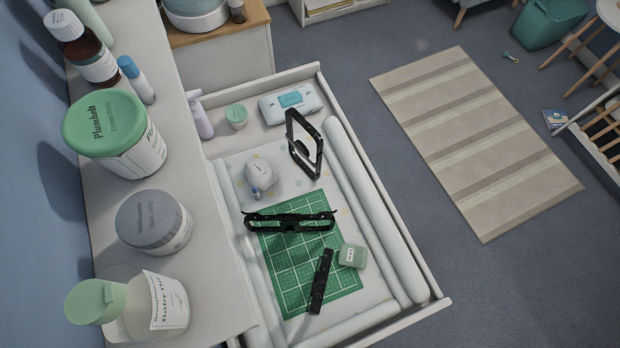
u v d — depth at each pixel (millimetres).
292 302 824
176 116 451
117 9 534
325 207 933
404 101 2199
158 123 445
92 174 410
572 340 1621
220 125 1065
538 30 2279
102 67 434
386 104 2184
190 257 372
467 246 1803
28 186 310
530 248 1810
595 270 1770
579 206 1925
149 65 487
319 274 620
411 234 1821
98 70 434
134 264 367
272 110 1040
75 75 475
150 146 375
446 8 2608
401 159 2018
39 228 303
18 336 240
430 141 2073
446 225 1849
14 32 384
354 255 853
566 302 1696
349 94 2216
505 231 1840
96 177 409
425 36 2470
